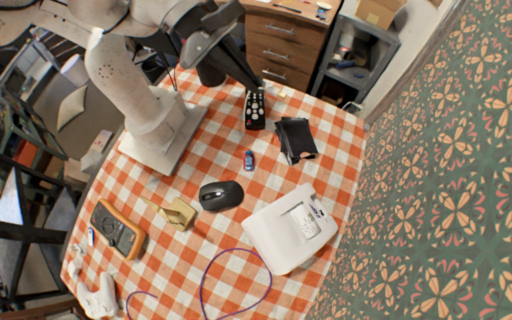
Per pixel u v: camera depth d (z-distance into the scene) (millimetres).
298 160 416
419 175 191
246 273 343
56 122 1357
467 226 87
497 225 53
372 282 190
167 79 522
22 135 578
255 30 809
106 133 1164
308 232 289
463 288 61
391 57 580
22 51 857
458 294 63
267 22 736
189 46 221
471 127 106
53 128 1329
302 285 332
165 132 393
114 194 395
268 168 419
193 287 329
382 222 241
